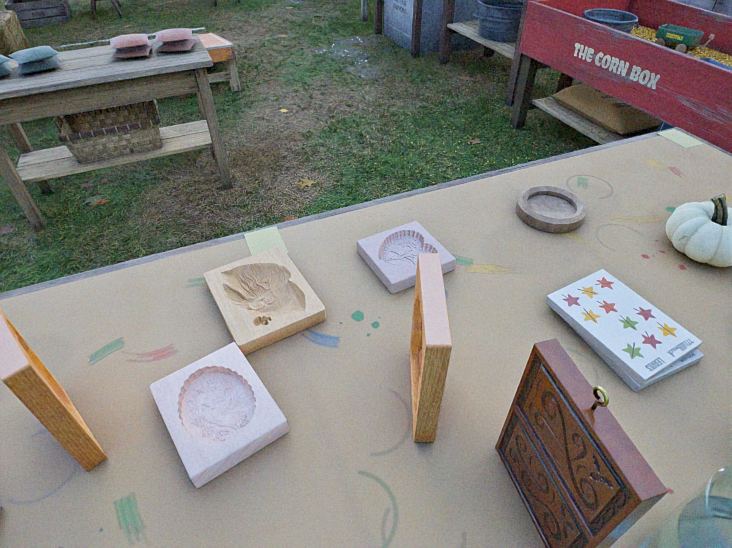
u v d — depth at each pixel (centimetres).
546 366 32.5
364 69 332.2
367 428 45.9
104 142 188.9
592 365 51.2
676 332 51.5
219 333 55.1
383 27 412.0
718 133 157.7
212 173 225.8
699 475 41.9
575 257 64.9
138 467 43.0
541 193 74.7
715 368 50.7
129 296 59.9
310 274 62.7
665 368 48.7
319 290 60.4
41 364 45.0
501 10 276.2
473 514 39.8
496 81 311.3
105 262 177.3
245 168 229.3
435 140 249.8
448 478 42.1
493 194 77.0
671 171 82.3
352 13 451.0
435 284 39.6
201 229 192.2
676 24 224.5
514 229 69.8
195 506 40.4
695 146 89.4
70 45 387.0
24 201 182.8
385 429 45.8
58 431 38.1
